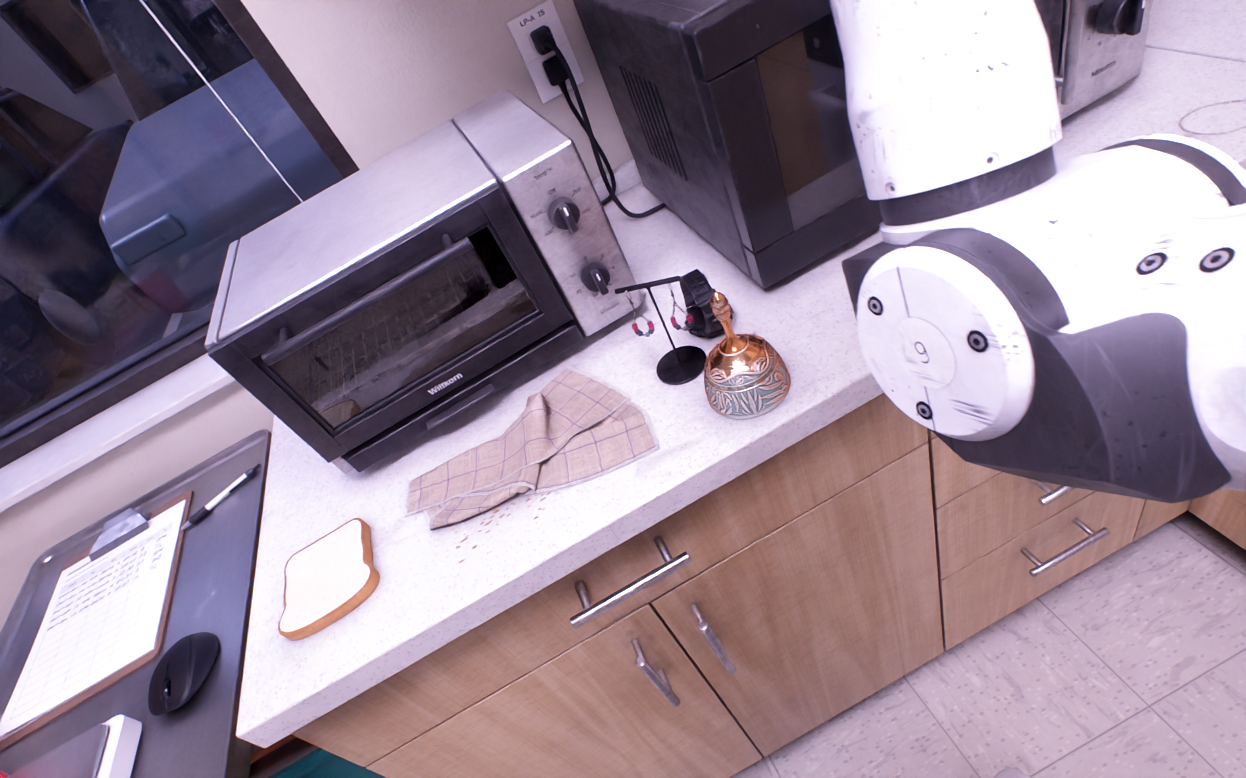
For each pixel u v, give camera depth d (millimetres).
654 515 615
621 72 787
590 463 657
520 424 708
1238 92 675
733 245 739
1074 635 1190
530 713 791
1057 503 965
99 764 661
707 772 1098
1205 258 181
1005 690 1172
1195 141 238
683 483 602
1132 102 727
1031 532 992
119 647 817
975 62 222
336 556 687
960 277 209
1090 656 1160
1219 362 172
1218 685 1068
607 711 855
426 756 766
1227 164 231
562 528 615
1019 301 202
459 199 642
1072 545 993
